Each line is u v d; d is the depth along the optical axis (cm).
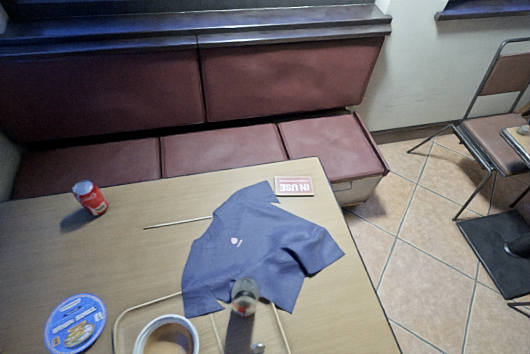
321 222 98.6
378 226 180.0
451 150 221.1
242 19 124.3
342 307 83.7
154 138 151.1
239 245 91.7
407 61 162.1
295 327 79.8
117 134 151.8
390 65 161.6
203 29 118.8
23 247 86.6
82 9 115.1
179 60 122.6
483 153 163.2
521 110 206.9
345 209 185.3
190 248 90.2
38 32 108.5
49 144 146.9
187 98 136.6
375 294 86.4
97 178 134.3
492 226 182.9
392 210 187.2
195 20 121.2
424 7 137.8
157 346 74.0
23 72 111.9
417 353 142.1
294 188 104.2
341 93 155.8
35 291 80.1
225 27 120.3
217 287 82.8
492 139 163.4
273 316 80.2
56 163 137.3
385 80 169.8
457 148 222.4
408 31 146.4
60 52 107.8
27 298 79.0
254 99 146.1
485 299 159.3
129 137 155.3
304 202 102.5
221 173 106.9
